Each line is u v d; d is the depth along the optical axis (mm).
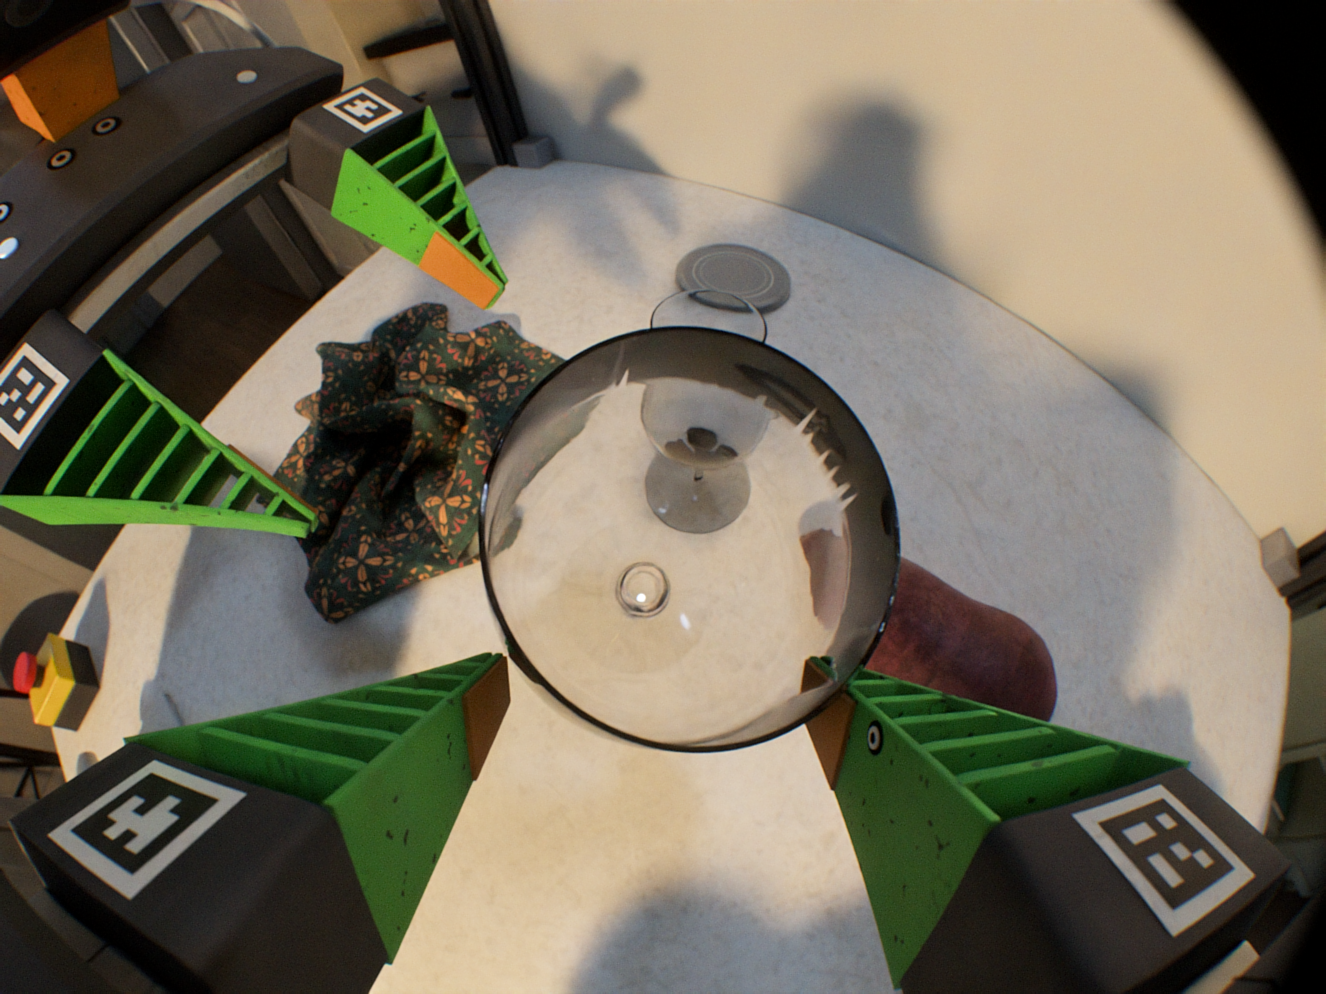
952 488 252
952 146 210
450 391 306
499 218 471
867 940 177
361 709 72
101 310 82
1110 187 122
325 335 457
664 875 220
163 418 85
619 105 389
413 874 59
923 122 211
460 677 88
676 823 229
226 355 1854
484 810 254
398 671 297
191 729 59
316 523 103
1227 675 125
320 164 105
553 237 431
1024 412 252
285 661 320
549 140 484
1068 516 219
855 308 320
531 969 214
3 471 60
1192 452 180
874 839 53
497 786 258
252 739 58
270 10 510
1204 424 155
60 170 55
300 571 345
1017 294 265
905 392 283
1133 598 183
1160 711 151
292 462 390
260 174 101
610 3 271
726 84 299
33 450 65
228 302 2111
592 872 229
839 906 190
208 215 95
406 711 71
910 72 181
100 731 346
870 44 182
